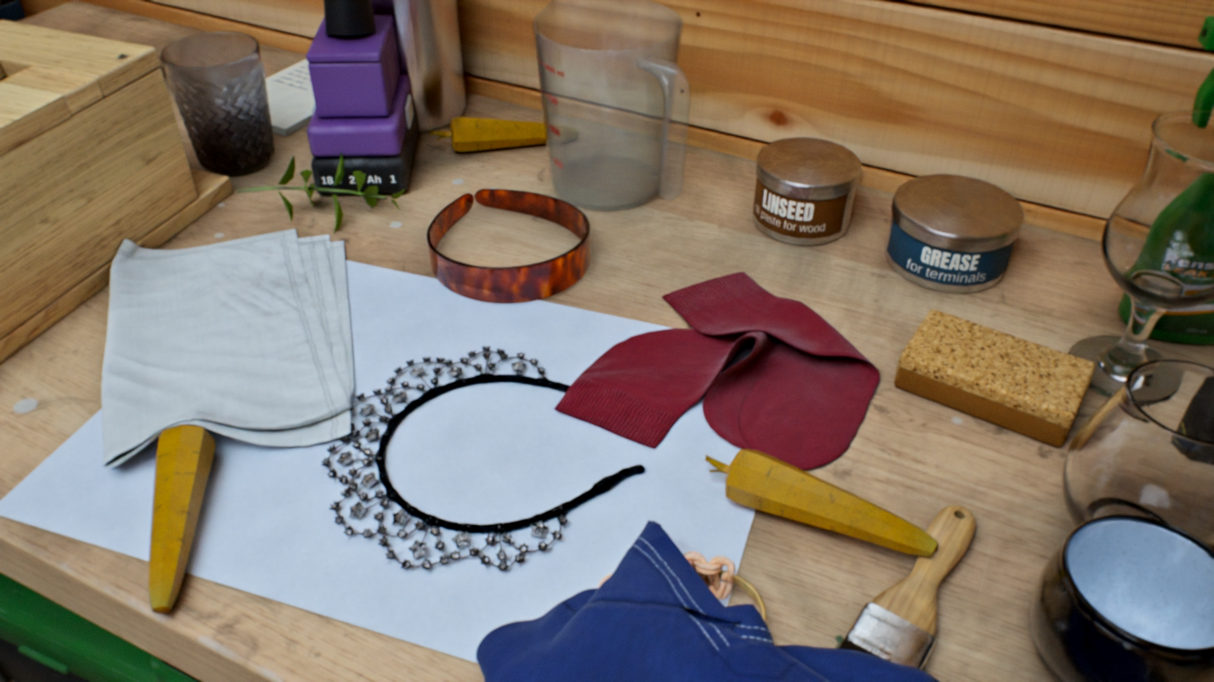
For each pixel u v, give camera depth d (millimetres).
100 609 555
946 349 653
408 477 599
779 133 897
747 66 875
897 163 861
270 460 610
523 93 1003
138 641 556
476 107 1001
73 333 710
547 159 916
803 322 705
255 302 731
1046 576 473
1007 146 809
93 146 713
